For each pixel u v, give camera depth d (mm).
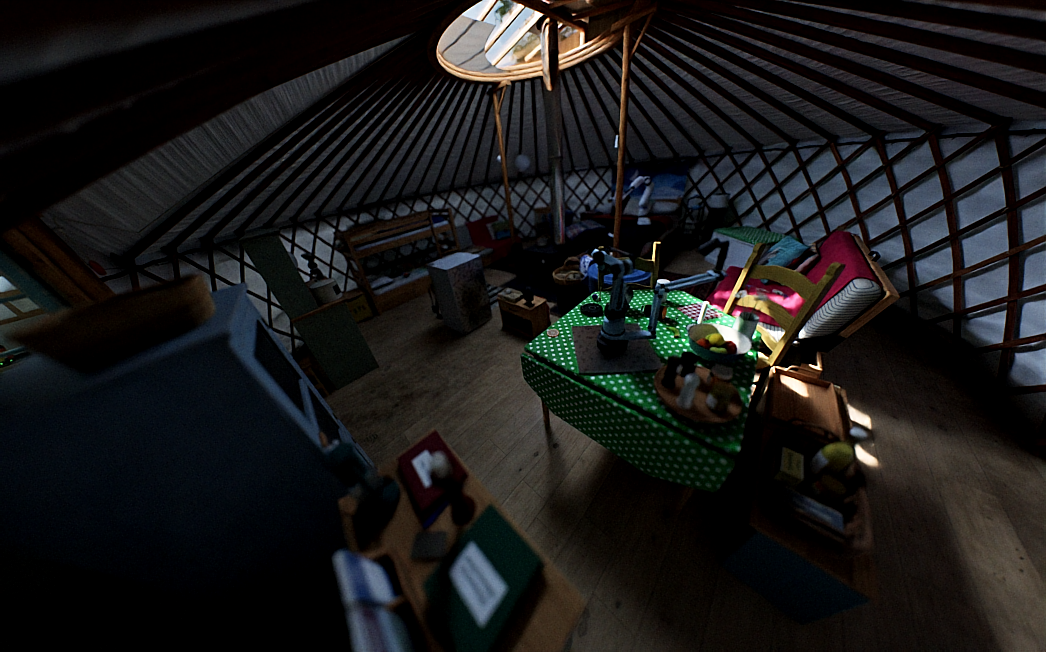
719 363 1105
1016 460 1136
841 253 1727
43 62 225
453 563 579
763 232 3224
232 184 1740
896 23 1201
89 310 531
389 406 2154
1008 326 1395
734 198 3756
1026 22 908
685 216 4372
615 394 1064
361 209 4269
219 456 554
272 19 447
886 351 1849
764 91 2342
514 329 2890
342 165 2850
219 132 1401
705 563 1043
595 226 4175
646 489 1335
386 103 2350
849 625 831
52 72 261
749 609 909
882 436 1345
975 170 1654
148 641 635
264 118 1504
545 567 575
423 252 4820
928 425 1349
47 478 390
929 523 1012
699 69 2387
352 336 2393
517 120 3837
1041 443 1114
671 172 4385
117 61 299
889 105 1842
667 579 1021
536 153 4811
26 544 389
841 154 2533
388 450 1777
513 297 2757
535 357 1463
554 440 1678
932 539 970
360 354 2495
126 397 433
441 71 2388
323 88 1612
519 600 514
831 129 2455
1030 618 764
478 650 456
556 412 1426
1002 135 1508
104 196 1248
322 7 528
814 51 1646
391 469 847
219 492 570
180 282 627
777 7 1382
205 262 2127
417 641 480
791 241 2236
